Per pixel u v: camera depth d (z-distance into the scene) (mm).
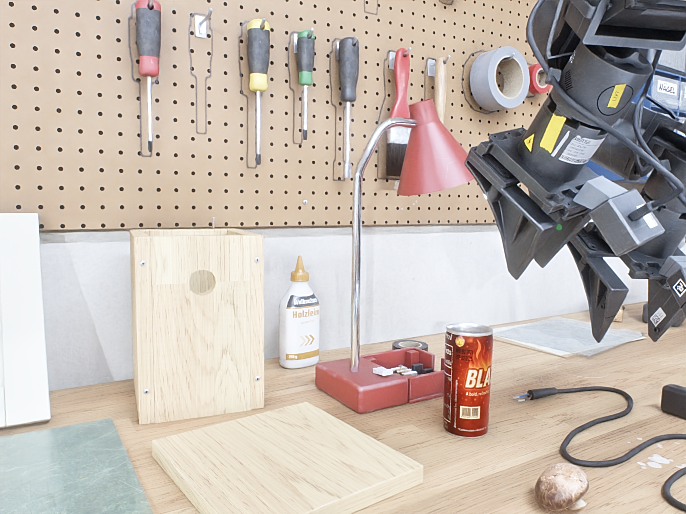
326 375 734
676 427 639
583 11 362
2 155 679
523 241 488
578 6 368
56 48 699
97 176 739
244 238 655
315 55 892
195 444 542
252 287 665
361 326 1020
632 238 408
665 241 537
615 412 685
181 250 627
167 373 635
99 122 734
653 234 418
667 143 514
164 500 472
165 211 791
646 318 1196
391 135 945
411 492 492
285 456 520
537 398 726
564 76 415
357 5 924
